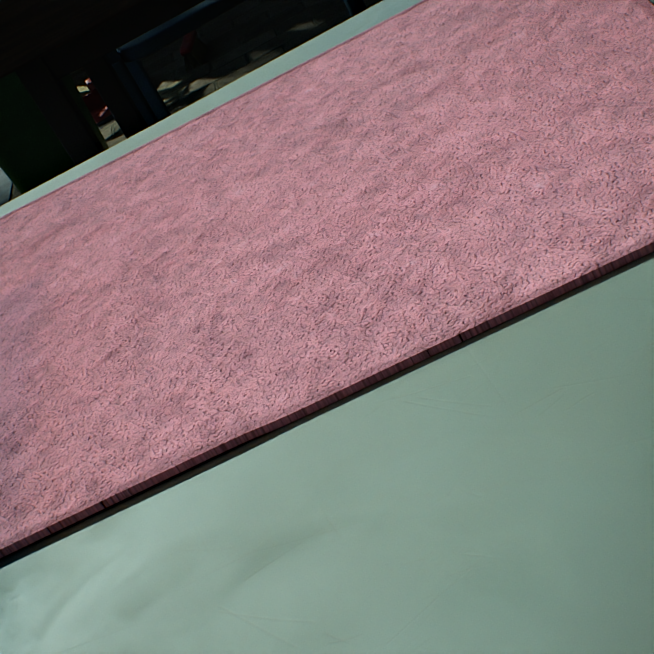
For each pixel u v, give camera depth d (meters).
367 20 0.573
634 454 0.258
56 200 0.559
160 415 0.355
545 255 0.331
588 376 0.285
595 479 0.257
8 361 0.435
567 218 0.342
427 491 0.278
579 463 0.263
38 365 0.421
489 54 0.464
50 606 0.310
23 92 2.984
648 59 0.399
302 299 0.374
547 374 0.293
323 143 0.468
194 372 0.366
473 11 0.509
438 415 0.300
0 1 1.361
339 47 0.551
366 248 0.382
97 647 0.288
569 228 0.337
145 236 0.475
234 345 0.370
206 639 0.272
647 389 0.272
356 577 0.266
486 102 0.430
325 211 0.418
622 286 0.308
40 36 1.381
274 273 0.397
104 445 0.355
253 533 0.295
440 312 0.332
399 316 0.340
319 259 0.391
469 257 0.349
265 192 0.456
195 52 3.650
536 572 0.243
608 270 0.315
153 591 0.295
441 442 0.290
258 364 0.354
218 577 0.288
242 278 0.405
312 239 0.405
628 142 0.361
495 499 0.266
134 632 0.286
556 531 0.250
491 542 0.256
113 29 1.560
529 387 0.292
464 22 0.504
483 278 0.336
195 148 0.531
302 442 0.317
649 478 0.250
